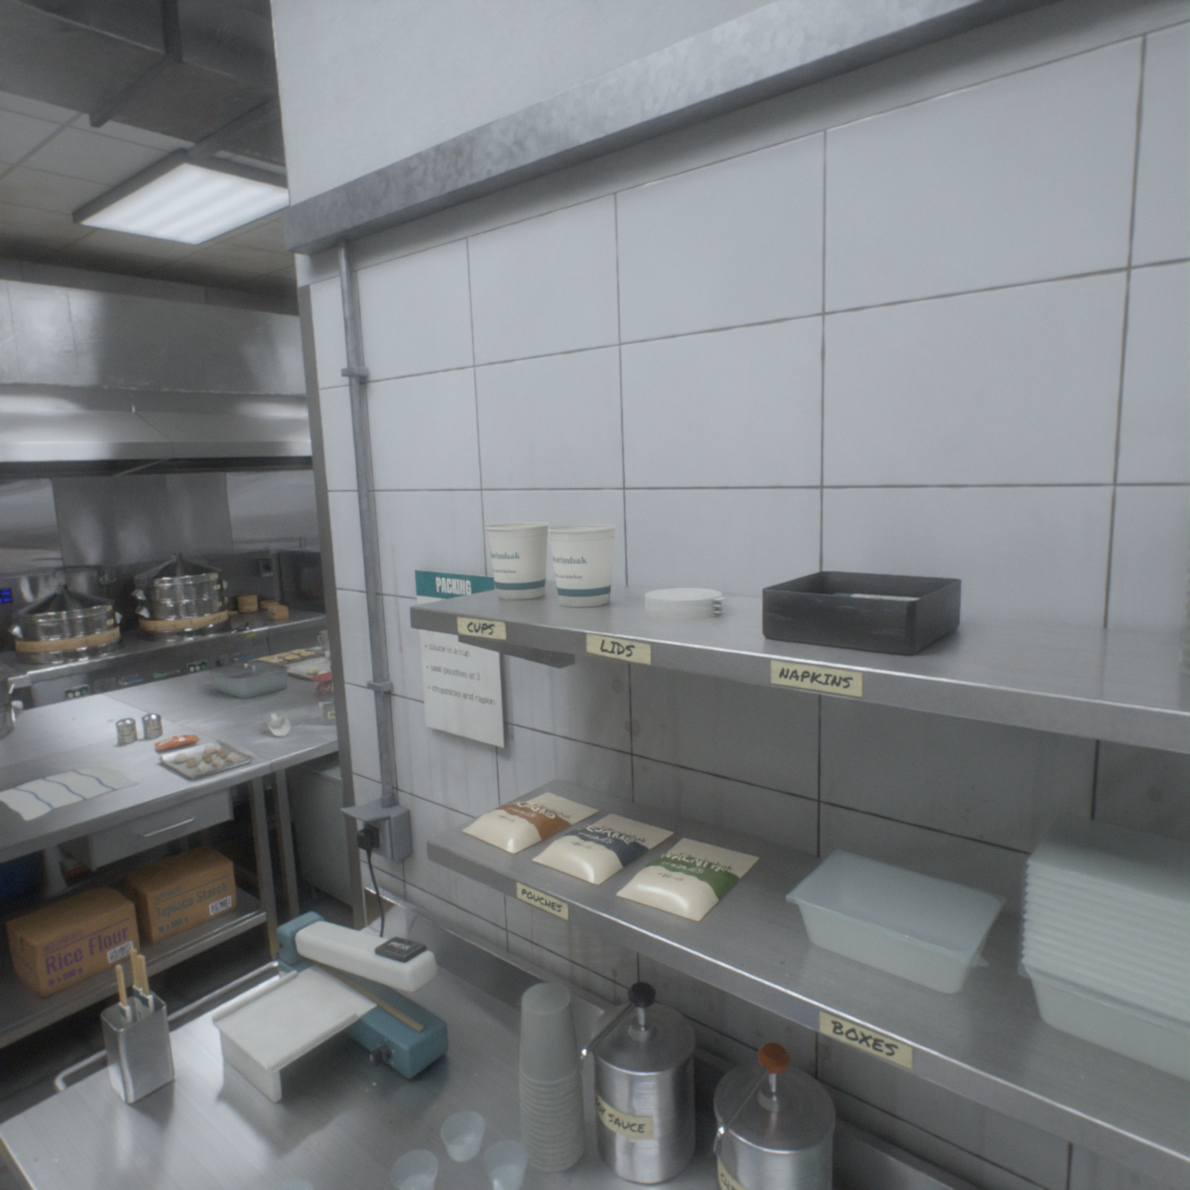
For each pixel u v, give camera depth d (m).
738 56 0.915
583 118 1.060
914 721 0.949
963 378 0.862
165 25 1.985
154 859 3.496
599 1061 1.093
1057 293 0.797
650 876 0.967
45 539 5.281
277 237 4.769
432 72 1.290
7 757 3.115
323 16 1.439
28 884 3.237
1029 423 0.828
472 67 1.235
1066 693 0.596
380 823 1.602
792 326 0.973
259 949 3.184
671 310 1.076
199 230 4.398
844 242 0.920
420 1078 1.295
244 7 2.015
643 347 1.113
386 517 1.535
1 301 4.517
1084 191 0.771
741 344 1.019
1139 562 0.786
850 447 0.950
